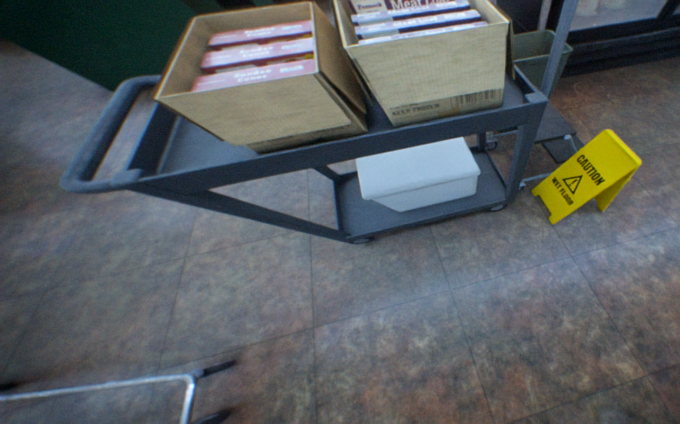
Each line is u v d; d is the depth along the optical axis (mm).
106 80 1818
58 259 1178
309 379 903
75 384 913
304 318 1012
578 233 1180
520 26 1498
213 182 444
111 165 1492
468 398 862
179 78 365
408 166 854
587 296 1029
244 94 341
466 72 403
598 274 1076
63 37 1538
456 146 898
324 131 454
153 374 923
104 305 1060
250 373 917
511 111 474
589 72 1857
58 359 957
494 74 420
